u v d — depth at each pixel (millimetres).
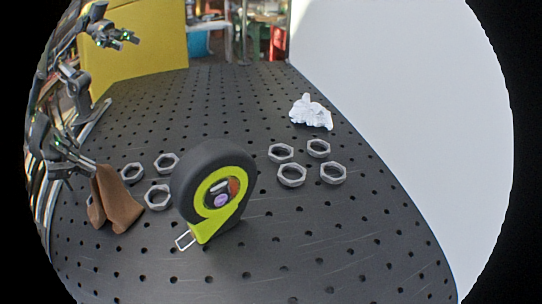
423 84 309
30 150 133
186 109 632
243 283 255
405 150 386
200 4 5522
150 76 918
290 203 371
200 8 5608
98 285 194
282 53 2625
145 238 293
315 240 312
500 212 116
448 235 254
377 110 466
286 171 434
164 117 594
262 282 257
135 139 505
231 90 746
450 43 212
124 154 455
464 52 186
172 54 1370
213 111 622
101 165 281
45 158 164
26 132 114
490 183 164
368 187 400
